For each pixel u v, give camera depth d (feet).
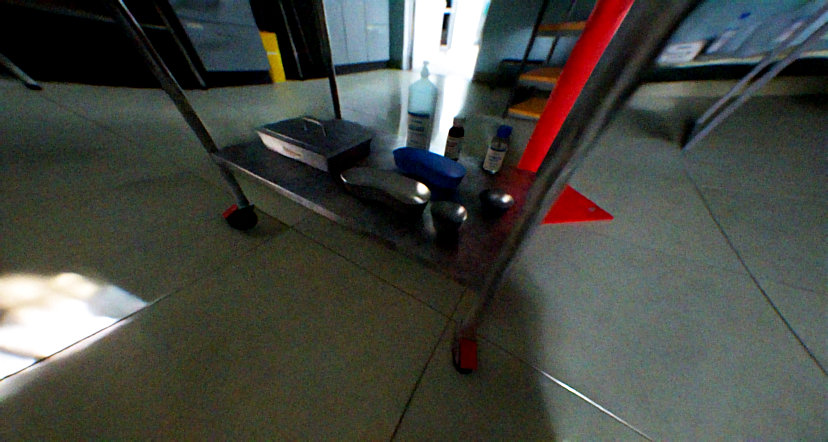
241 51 6.098
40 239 2.224
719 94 7.093
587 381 1.578
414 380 1.495
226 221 2.522
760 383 1.700
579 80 2.308
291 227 2.517
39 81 4.804
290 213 2.691
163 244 2.241
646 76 7.412
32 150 3.202
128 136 3.739
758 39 6.573
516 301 1.976
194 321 1.722
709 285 2.248
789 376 1.754
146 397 1.421
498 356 1.638
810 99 6.388
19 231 2.278
